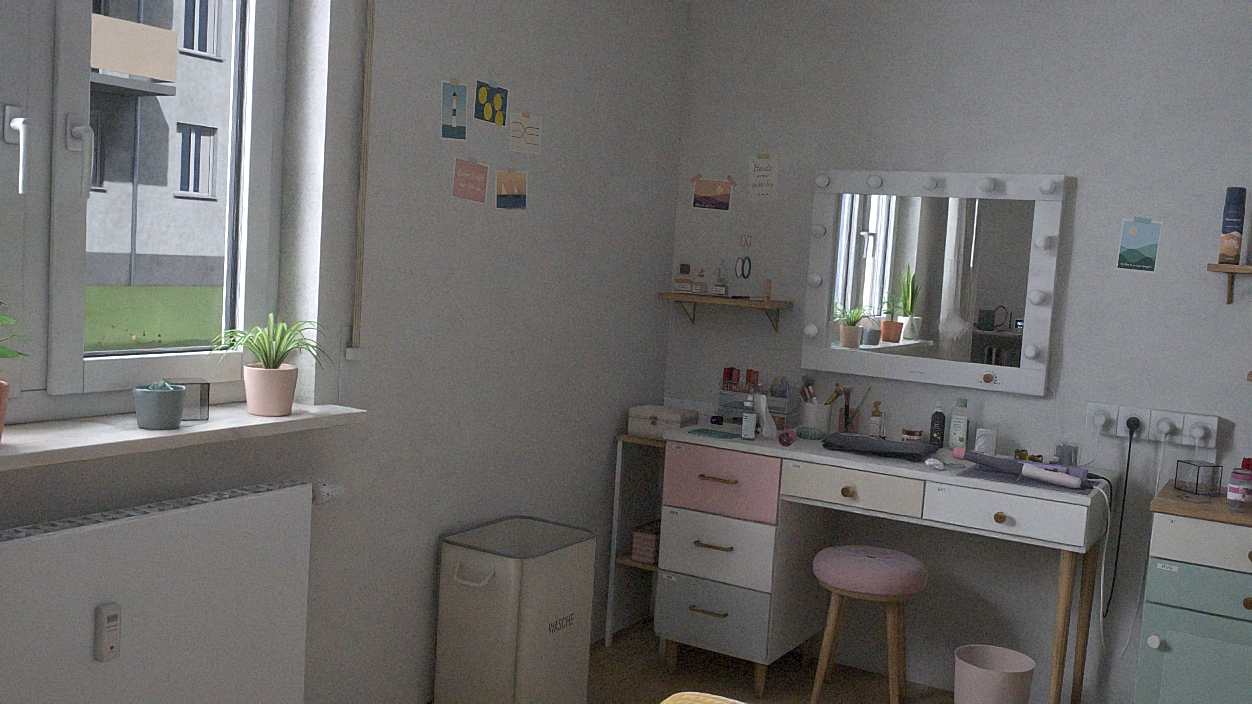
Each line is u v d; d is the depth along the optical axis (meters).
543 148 3.296
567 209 3.430
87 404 2.282
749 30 3.831
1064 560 2.945
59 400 2.229
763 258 3.839
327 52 2.566
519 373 3.305
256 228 2.574
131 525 2.121
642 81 3.723
